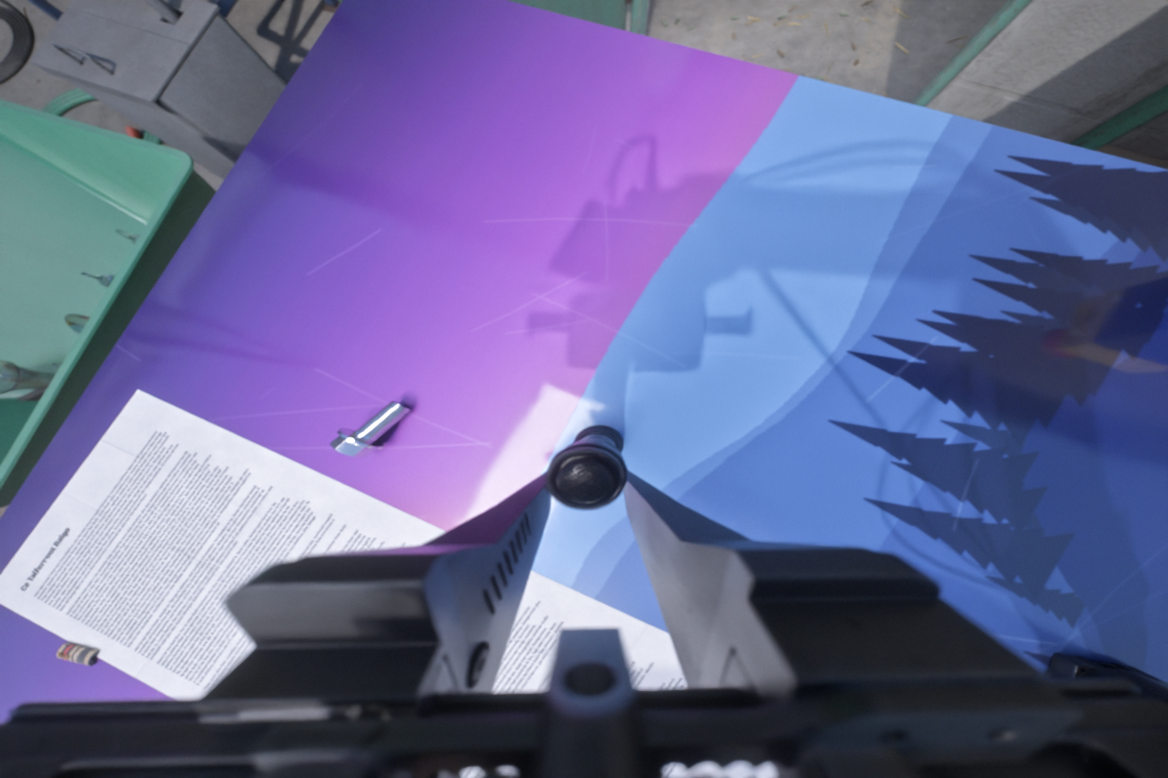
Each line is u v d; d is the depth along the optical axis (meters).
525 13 0.243
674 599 0.071
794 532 0.209
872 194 0.219
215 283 0.246
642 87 0.234
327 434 0.233
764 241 0.222
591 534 0.217
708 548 0.054
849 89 0.225
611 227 0.229
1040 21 0.685
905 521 0.205
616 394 0.222
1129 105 0.754
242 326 0.242
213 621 0.229
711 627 0.055
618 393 0.222
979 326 0.210
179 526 0.235
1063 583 0.198
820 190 0.222
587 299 0.227
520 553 0.081
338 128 0.247
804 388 0.214
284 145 0.249
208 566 0.232
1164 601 0.194
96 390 0.246
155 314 0.247
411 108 0.244
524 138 0.237
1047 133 0.852
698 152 0.229
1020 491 0.202
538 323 0.228
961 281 0.212
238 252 0.246
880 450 0.209
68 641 0.235
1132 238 0.207
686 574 0.064
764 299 0.219
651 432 0.219
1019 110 0.828
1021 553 0.200
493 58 0.243
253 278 0.244
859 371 0.213
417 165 0.241
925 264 0.214
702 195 0.226
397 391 0.231
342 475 0.230
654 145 0.231
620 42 0.237
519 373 0.227
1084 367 0.204
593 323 0.226
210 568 0.232
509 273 0.232
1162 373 0.201
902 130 0.221
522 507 0.084
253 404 0.238
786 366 0.216
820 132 0.224
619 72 0.236
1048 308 0.208
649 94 0.233
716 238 0.224
